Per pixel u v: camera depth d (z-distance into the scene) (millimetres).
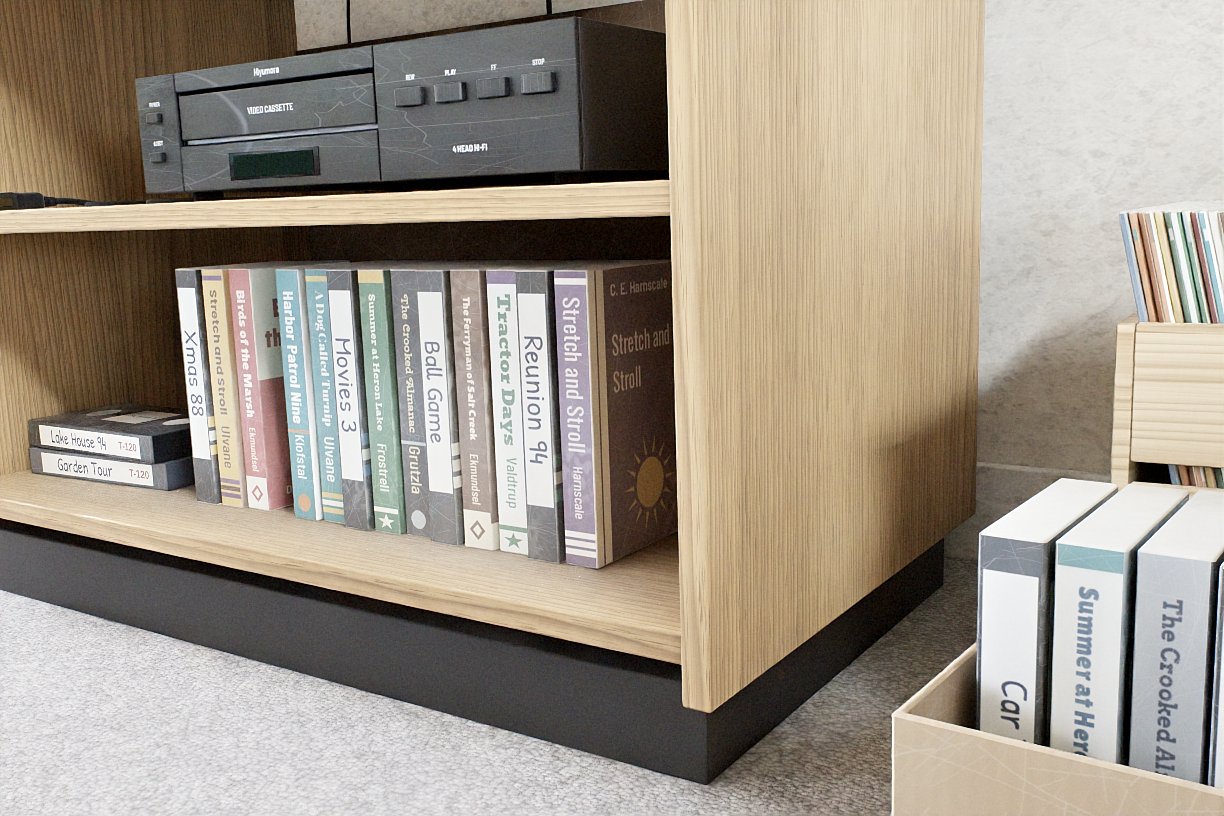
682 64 583
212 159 849
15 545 1063
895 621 920
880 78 770
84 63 1152
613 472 767
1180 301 612
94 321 1179
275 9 1337
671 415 823
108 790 702
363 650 826
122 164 1193
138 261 1215
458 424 812
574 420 751
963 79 906
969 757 427
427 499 839
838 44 713
